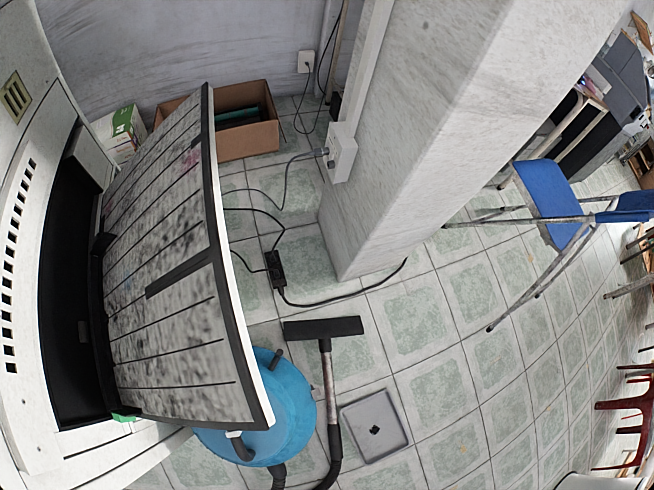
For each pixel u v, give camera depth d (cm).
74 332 29.9
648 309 109.4
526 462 62.9
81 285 36.4
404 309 89.1
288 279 88.6
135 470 24.4
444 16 17.7
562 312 95.8
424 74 24.6
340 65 109.4
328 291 88.7
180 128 34.2
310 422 52.1
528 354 85.8
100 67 63.9
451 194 45.2
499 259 102.4
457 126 25.9
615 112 64.9
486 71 18.2
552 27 11.9
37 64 16.0
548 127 95.1
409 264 96.1
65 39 40.3
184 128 33.5
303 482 60.4
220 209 27.8
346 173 54.9
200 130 31.2
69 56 48.5
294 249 93.1
